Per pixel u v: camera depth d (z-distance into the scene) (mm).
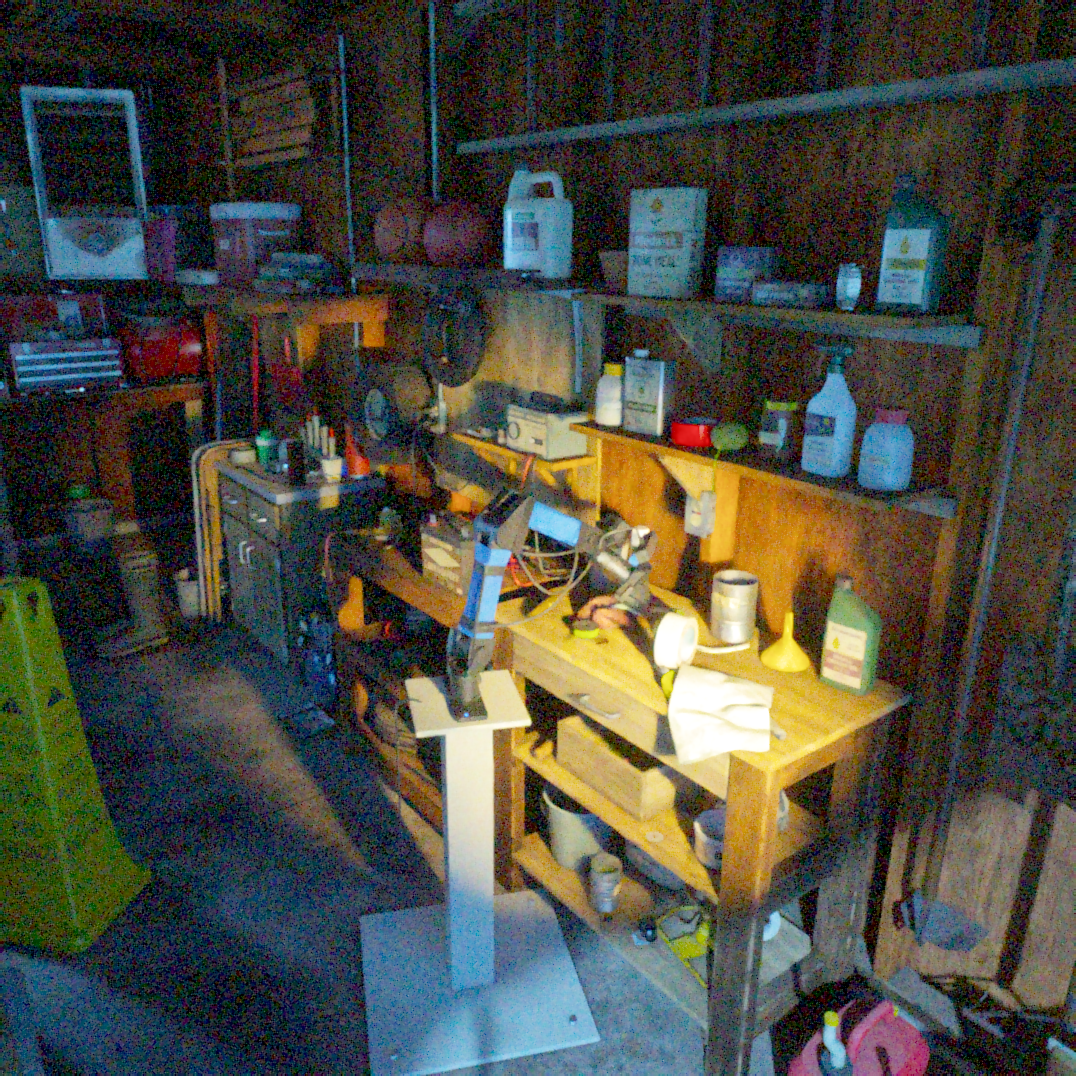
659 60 2219
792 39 1921
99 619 4230
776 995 1975
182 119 4678
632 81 2301
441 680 2053
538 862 2391
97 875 2359
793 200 1989
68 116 4519
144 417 5508
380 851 2648
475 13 2529
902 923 2033
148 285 5336
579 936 2330
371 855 2630
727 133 2097
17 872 2286
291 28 3626
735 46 1934
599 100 2406
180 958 2249
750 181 2016
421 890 2490
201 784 2966
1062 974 1816
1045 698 1594
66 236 4565
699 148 2170
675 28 2162
